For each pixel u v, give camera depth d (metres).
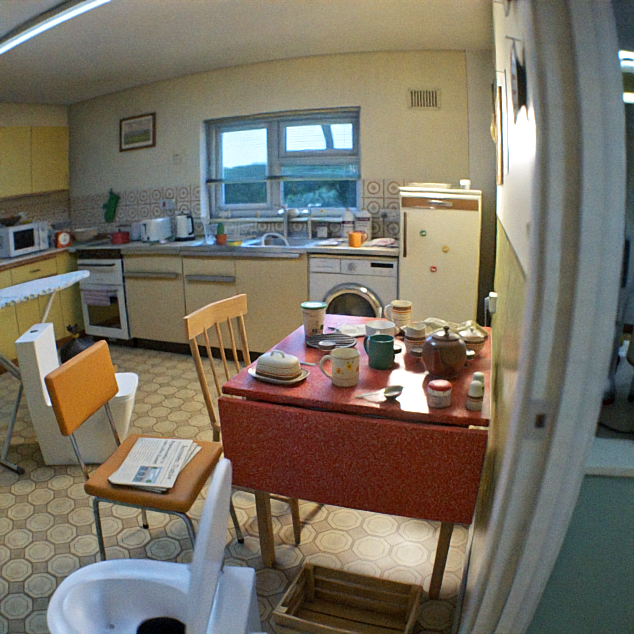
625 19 1.814
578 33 0.465
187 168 4.010
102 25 2.208
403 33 2.783
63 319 3.996
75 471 2.179
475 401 1.216
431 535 1.793
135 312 3.873
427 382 1.417
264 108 3.651
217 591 0.991
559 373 0.609
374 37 2.909
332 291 3.252
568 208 0.550
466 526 1.829
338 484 1.338
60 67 2.861
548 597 0.844
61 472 2.155
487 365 1.535
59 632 0.790
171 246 3.565
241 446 1.410
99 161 4.294
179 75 3.779
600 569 0.789
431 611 1.393
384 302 3.202
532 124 0.565
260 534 1.600
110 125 4.148
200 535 0.682
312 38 2.950
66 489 2.019
